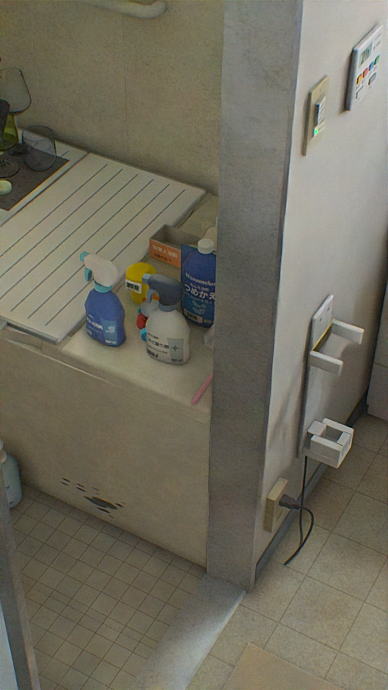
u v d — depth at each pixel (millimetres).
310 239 1983
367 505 2704
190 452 2291
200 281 2280
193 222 2666
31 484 2713
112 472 2491
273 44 1563
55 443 2538
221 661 2365
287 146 1672
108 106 2765
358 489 2743
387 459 2822
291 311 2035
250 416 2105
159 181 2775
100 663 2355
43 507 2678
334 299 2291
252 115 1660
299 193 1833
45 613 2448
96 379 2300
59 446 2537
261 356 1984
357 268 2375
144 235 2598
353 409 2872
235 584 2506
